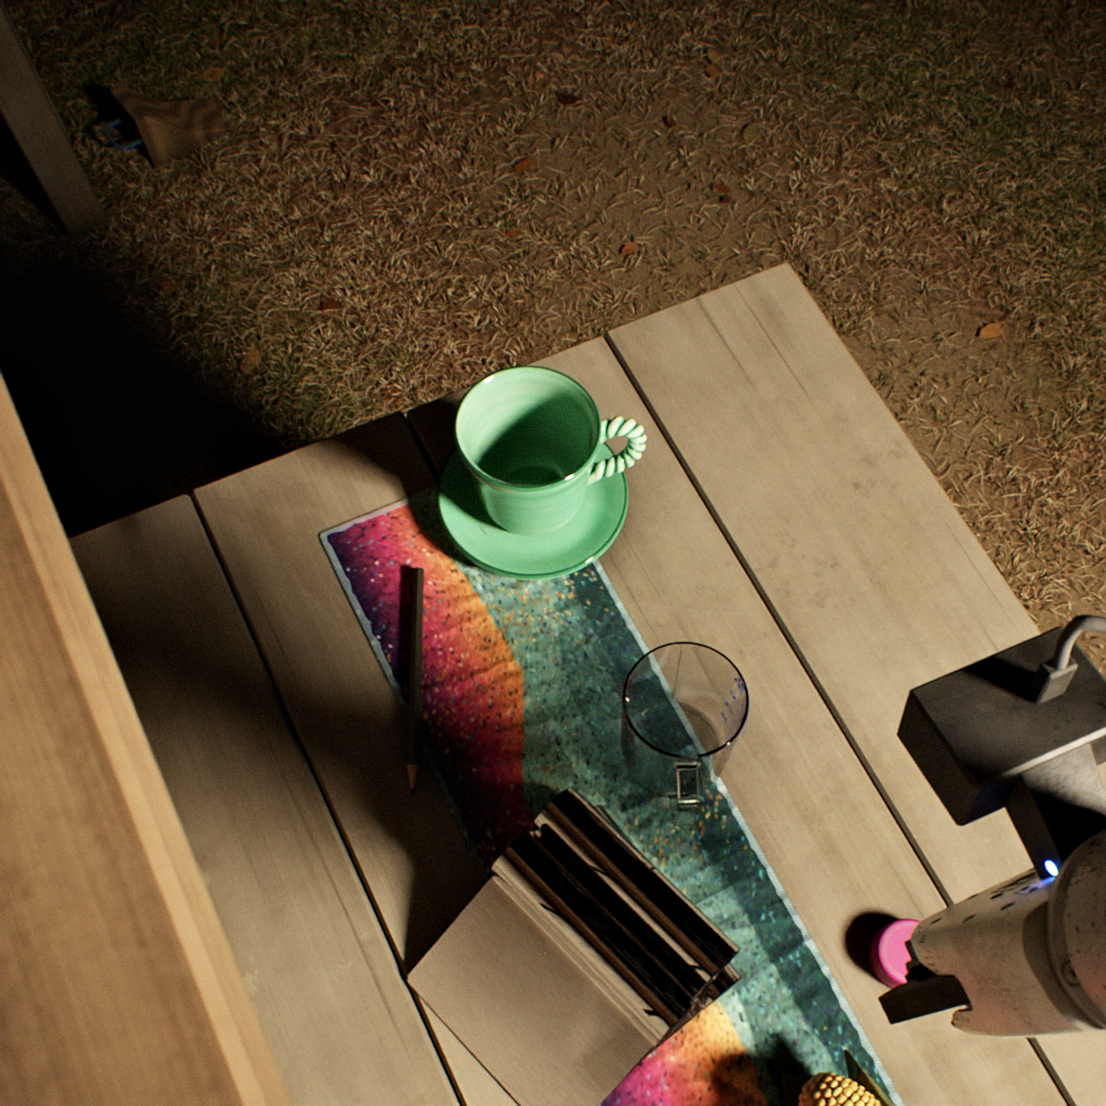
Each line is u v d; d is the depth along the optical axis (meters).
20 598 0.200
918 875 0.647
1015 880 0.443
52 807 0.188
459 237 1.892
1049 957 0.366
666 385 0.752
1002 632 0.701
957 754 0.384
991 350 1.860
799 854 0.648
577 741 0.664
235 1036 0.179
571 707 0.672
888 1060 0.612
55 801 0.188
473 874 0.637
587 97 2.020
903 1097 0.606
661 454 0.734
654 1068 0.605
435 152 1.952
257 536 0.703
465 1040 0.604
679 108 2.020
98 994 0.178
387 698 0.670
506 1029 0.596
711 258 1.911
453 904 0.631
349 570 0.696
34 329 1.799
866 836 0.653
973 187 1.974
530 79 2.015
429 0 2.074
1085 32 2.111
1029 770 0.384
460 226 1.900
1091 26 2.129
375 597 0.691
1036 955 0.366
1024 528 1.759
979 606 0.706
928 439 1.807
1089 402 1.843
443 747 0.660
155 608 0.684
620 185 1.956
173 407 1.771
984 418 1.815
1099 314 1.894
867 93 2.037
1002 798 0.397
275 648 0.678
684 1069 0.605
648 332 0.766
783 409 0.749
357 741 0.661
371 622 0.685
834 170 1.968
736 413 0.747
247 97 1.989
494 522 0.700
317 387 1.794
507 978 0.596
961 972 0.411
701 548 0.712
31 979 0.179
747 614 0.698
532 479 0.705
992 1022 0.406
